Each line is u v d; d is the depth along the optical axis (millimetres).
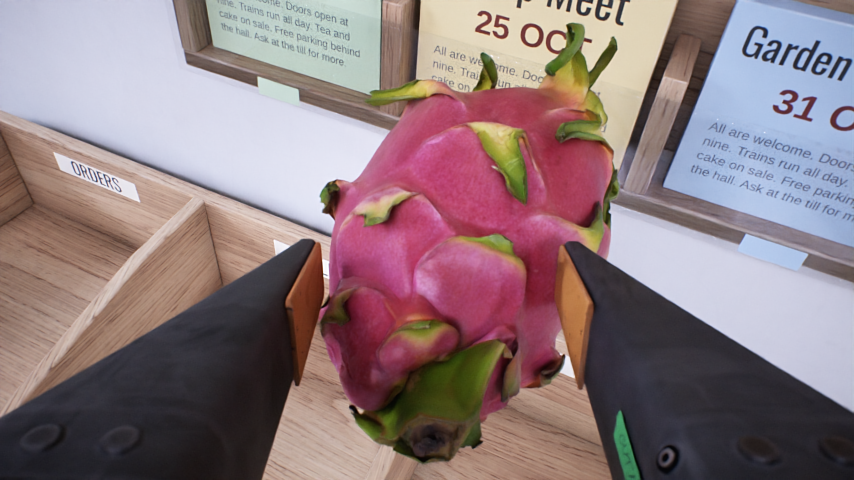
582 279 127
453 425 123
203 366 93
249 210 549
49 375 455
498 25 327
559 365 159
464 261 137
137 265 504
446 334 131
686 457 77
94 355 492
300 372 125
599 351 111
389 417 134
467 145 152
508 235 143
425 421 124
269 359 106
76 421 80
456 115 162
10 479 72
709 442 78
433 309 135
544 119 165
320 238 531
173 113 558
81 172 612
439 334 131
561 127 157
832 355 424
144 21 503
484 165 149
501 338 138
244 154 552
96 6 515
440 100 169
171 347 98
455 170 148
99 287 617
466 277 137
